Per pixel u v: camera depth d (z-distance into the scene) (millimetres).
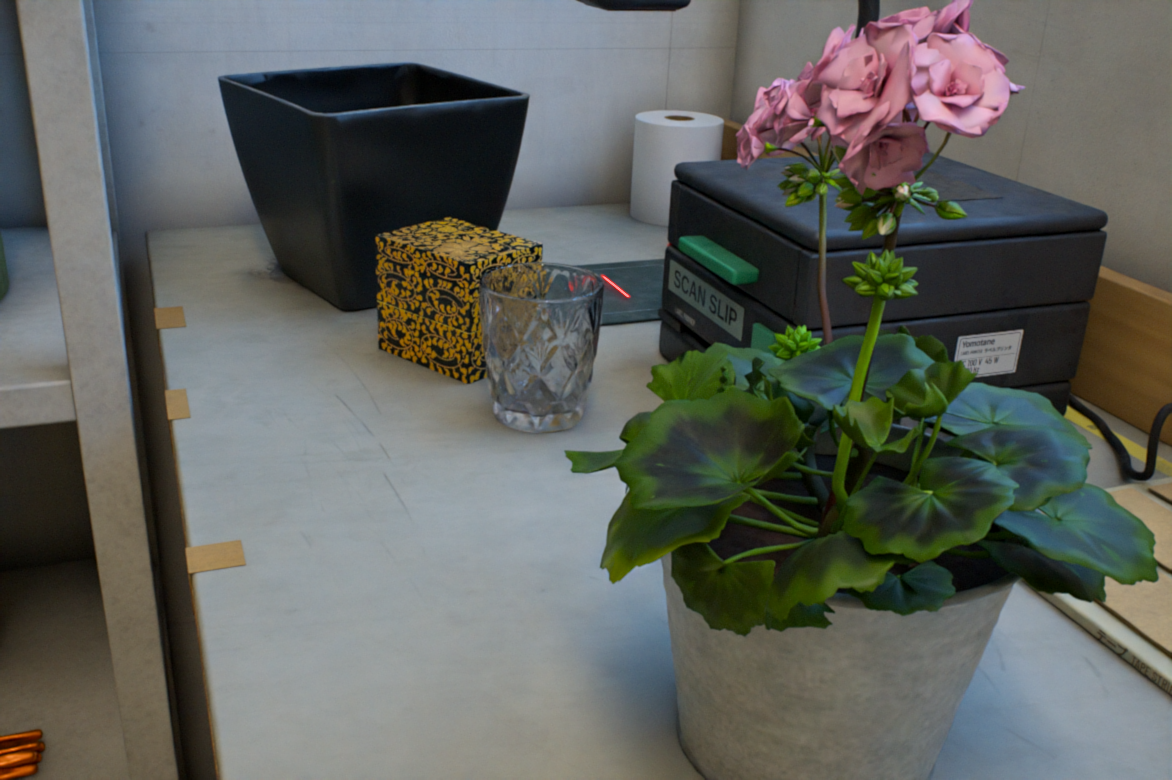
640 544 388
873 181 337
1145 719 494
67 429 1175
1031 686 512
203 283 975
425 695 490
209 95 1103
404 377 806
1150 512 643
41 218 1090
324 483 659
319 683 495
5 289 889
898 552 317
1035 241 710
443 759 454
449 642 525
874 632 378
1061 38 837
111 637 831
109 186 1057
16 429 1156
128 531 805
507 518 631
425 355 820
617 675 508
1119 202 804
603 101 1249
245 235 1111
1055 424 419
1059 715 494
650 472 375
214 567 573
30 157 1067
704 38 1263
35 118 686
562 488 665
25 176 1072
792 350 465
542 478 675
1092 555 354
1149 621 543
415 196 896
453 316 789
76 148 700
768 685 400
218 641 519
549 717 480
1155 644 530
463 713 480
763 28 1221
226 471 668
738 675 406
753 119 485
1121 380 781
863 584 319
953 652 392
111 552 806
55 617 1120
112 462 782
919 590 353
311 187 862
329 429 725
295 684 493
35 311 869
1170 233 767
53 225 712
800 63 1162
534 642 528
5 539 1195
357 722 472
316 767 447
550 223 1194
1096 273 738
